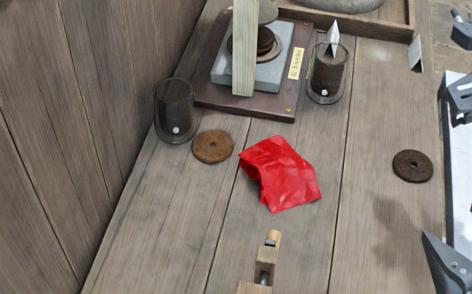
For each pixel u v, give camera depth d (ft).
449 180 3.387
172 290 2.841
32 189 2.158
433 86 3.940
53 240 2.436
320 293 2.843
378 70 4.041
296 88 3.791
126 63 3.012
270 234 2.370
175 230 3.090
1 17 1.716
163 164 3.407
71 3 2.208
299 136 3.582
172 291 2.838
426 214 3.184
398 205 3.226
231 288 2.857
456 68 8.127
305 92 3.861
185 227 3.105
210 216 3.158
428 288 2.858
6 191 1.951
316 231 3.101
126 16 2.873
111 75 2.820
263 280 2.002
